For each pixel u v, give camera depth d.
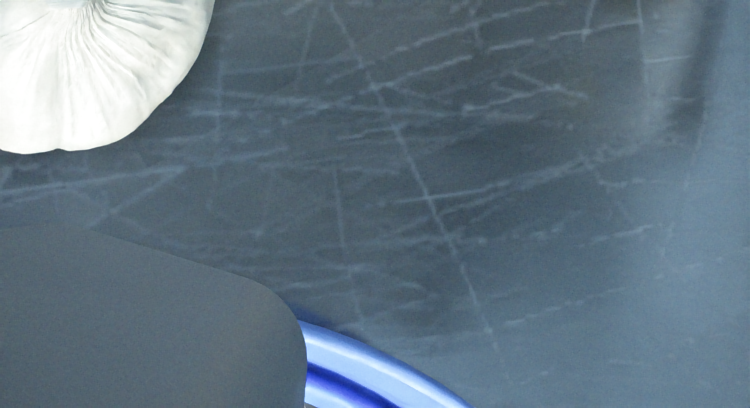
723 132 0.347
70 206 0.317
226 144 0.323
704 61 0.345
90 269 0.098
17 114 0.281
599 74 0.340
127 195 0.320
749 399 0.352
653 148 0.344
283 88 0.325
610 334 0.344
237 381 0.085
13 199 0.315
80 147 0.295
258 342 0.093
